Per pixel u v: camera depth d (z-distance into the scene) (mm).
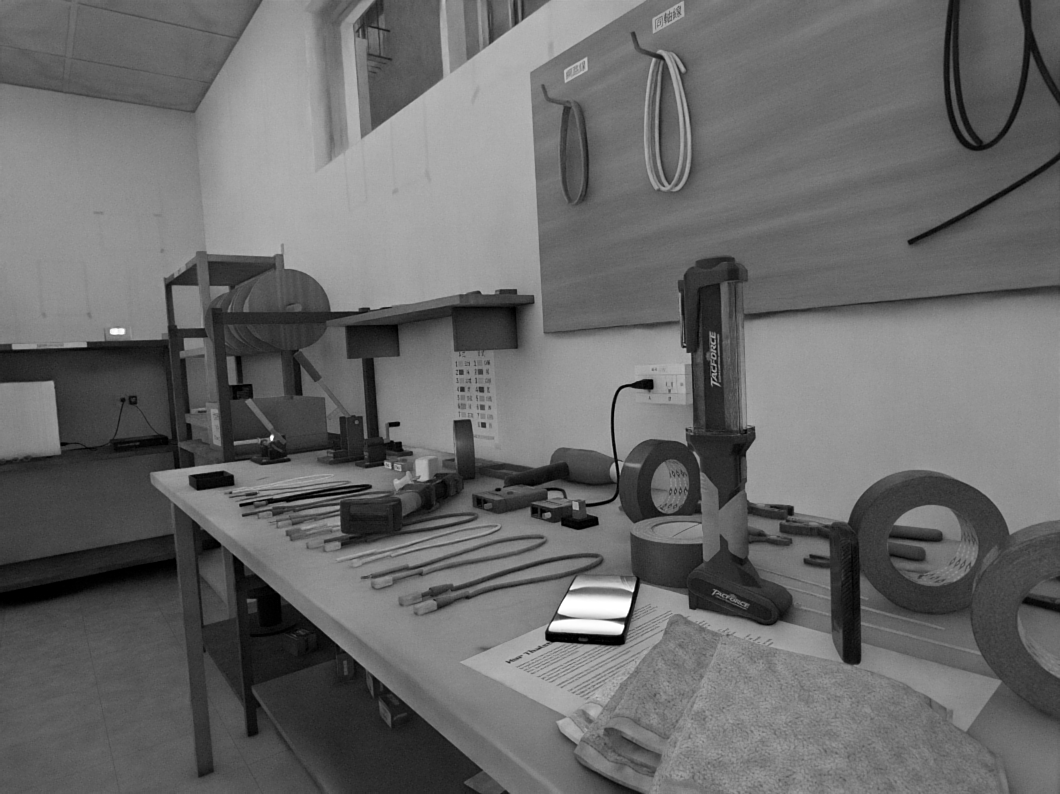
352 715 1755
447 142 1781
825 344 983
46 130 3689
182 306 4108
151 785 1830
